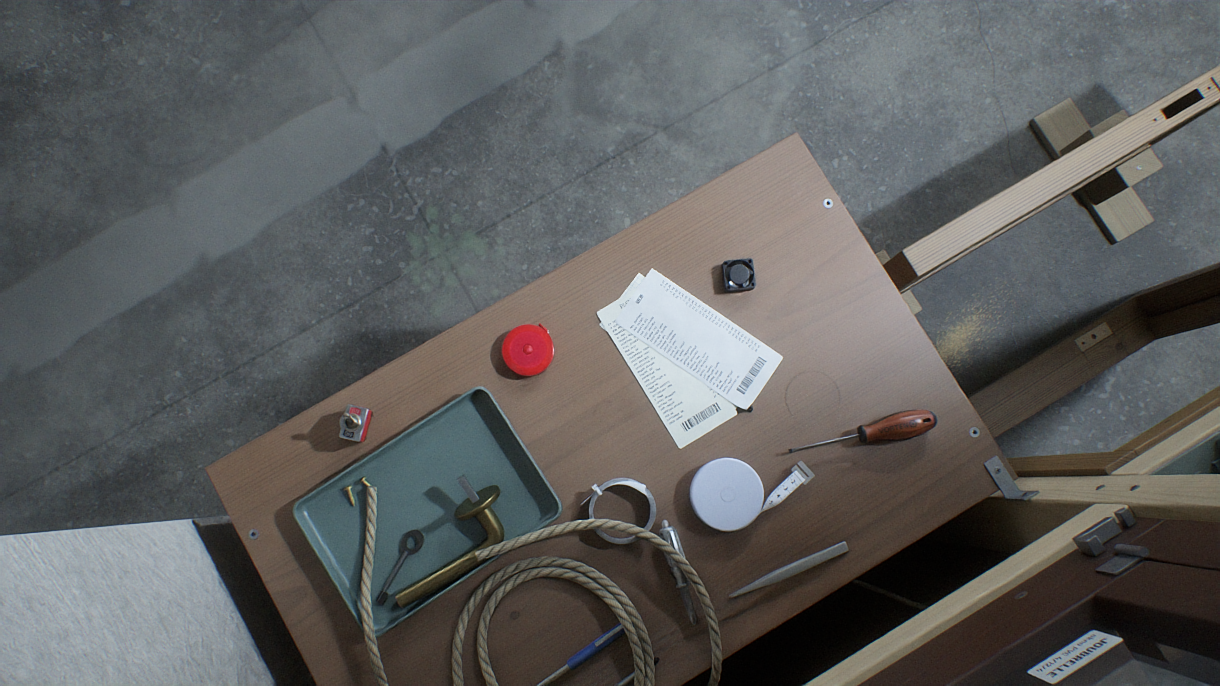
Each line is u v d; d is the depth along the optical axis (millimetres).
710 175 1823
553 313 908
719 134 1835
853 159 1829
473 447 886
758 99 1846
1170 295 1619
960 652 601
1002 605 644
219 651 827
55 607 642
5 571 613
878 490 885
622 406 895
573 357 902
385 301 1784
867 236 1806
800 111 1842
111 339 1771
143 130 1831
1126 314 1708
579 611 867
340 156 1822
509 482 881
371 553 862
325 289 1786
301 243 1799
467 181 1819
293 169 1818
